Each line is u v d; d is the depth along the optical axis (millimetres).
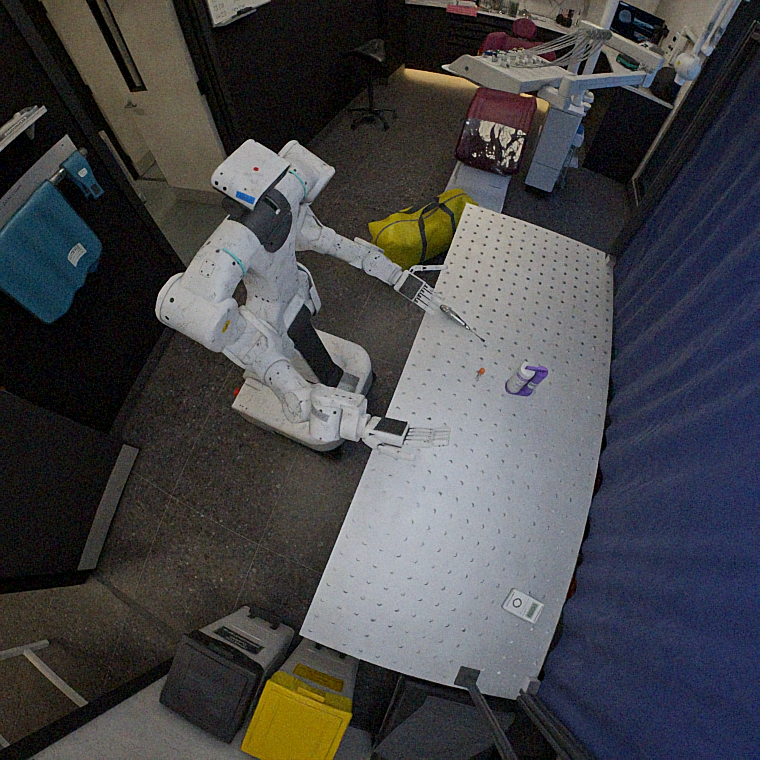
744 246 537
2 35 518
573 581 1376
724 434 521
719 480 487
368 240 2396
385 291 2224
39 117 789
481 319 1200
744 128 532
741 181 543
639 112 2115
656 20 2033
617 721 429
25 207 848
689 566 484
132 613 1449
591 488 973
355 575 893
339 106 2951
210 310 586
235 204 553
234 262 595
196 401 1944
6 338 999
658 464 724
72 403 1445
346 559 911
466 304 1223
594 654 629
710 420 561
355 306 2181
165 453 1820
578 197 2658
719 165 644
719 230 631
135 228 1516
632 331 1056
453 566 901
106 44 1285
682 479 599
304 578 1587
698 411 619
